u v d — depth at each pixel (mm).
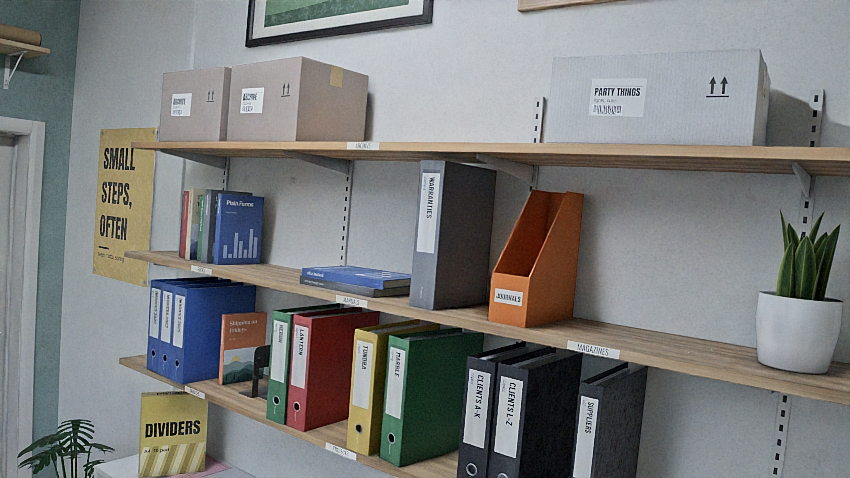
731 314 1424
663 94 1226
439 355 1651
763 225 1387
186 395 2312
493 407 1429
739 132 1154
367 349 1645
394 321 1992
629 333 1445
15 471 3192
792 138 1353
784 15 1361
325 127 1885
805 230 1325
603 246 1602
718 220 1442
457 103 1862
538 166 1702
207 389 2082
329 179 2161
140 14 2885
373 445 1657
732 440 1418
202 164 2584
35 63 3092
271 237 2331
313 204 2205
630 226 1562
